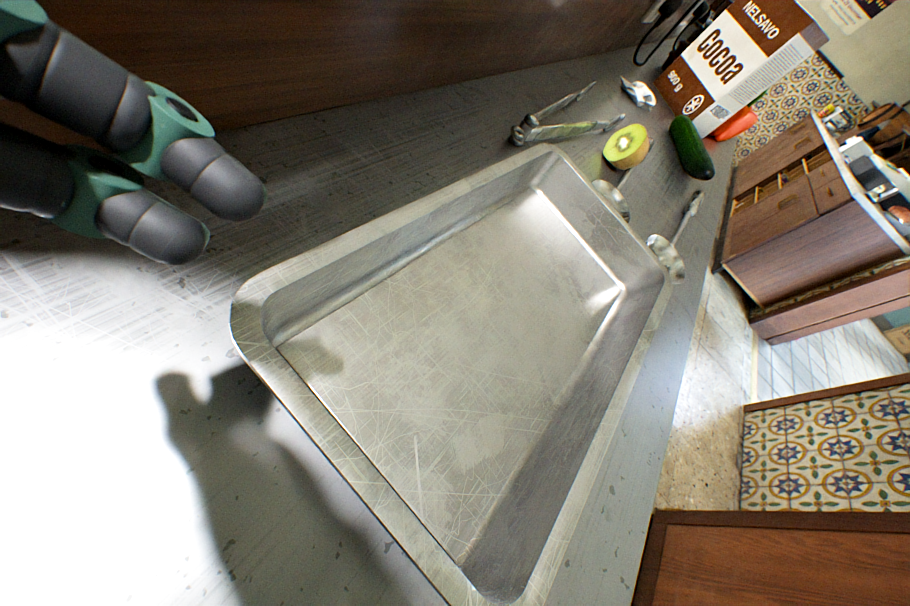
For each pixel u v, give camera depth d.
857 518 0.895
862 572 0.818
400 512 0.131
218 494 0.141
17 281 0.140
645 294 0.318
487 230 0.287
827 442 1.696
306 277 0.156
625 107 0.630
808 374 2.935
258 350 0.133
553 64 0.548
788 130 4.325
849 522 0.900
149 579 0.122
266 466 0.152
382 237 0.186
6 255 0.142
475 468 0.192
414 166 0.285
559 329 0.276
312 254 0.161
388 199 0.255
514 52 0.420
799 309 2.552
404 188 0.268
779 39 0.627
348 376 0.181
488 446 0.202
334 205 0.230
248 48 0.185
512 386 0.229
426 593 0.160
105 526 0.123
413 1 0.241
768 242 2.584
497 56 0.396
